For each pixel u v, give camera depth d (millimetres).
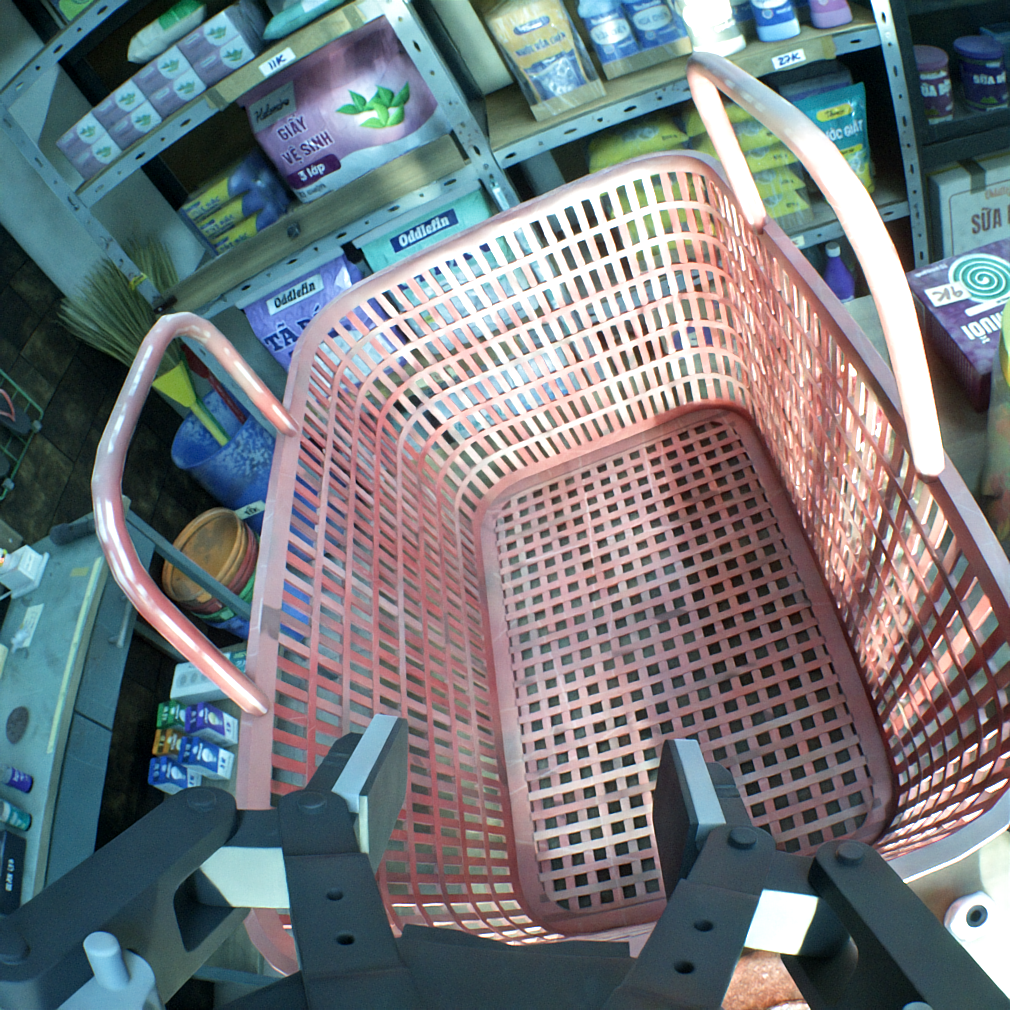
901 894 87
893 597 296
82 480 1678
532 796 428
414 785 471
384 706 372
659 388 546
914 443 212
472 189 1411
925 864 151
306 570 367
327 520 2121
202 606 1748
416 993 63
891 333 183
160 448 2023
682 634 454
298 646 335
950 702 242
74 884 77
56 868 871
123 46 1259
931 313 466
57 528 1305
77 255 1673
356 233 1354
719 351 510
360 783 122
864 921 82
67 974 62
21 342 1566
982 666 206
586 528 538
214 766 1470
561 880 389
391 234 1463
